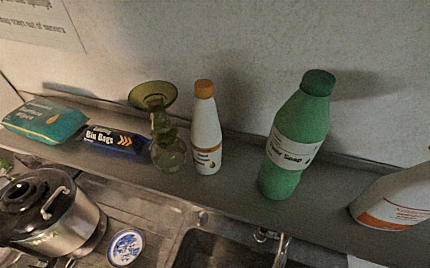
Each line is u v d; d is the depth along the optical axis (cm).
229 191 44.1
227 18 34.9
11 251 81.8
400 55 31.2
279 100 43.2
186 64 43.9
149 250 83.2
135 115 59.9
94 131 48.9
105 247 83.8
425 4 26.5
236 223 90.2
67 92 64.5
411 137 40.1
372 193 34.9
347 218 40.4
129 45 44.9
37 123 50.5
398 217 34.1
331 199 43.1
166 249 83.5
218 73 43.0
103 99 61.4
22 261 80.2
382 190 33.0
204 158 41.6
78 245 74.3
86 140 49.8
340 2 28.9
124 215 92.8
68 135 51.7
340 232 38.6
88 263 79.8
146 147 49.3
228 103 47.9
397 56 31.4
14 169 108.2
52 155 50.3
